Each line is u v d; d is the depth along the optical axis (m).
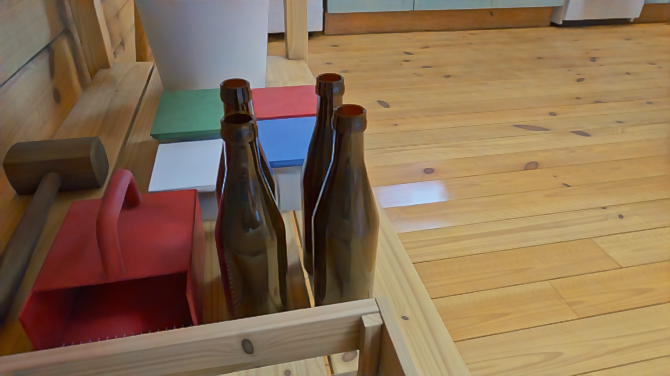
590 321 0.772
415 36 2.352
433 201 1.071
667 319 0.779
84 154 0.624
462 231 0.975
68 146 0.632
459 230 0.978
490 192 1.108
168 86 0.900
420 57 2.042
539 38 2.361
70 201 0.631
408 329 0.453
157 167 0.588
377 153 1.267
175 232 0.459
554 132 1.402
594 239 0.960
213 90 0.782
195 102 0.736
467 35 2.387
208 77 0.860
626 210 1.052
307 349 0.312
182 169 0.585
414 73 1.853
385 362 0.305
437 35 2.378
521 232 0.976
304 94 0.747
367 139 1.340
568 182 1.154
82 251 0.432
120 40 1.544
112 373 0.282
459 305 0.797
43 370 0.268
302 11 1.139
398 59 2.011
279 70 1.120
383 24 2.381
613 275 0.868
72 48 1.077
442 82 1.767
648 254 0.922
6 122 0.739
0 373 0.262
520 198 1.088
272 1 2.105
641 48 2.233
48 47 0.955
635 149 1.315
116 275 0.401
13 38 0.793
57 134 0.804
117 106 0.914
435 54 2.084
